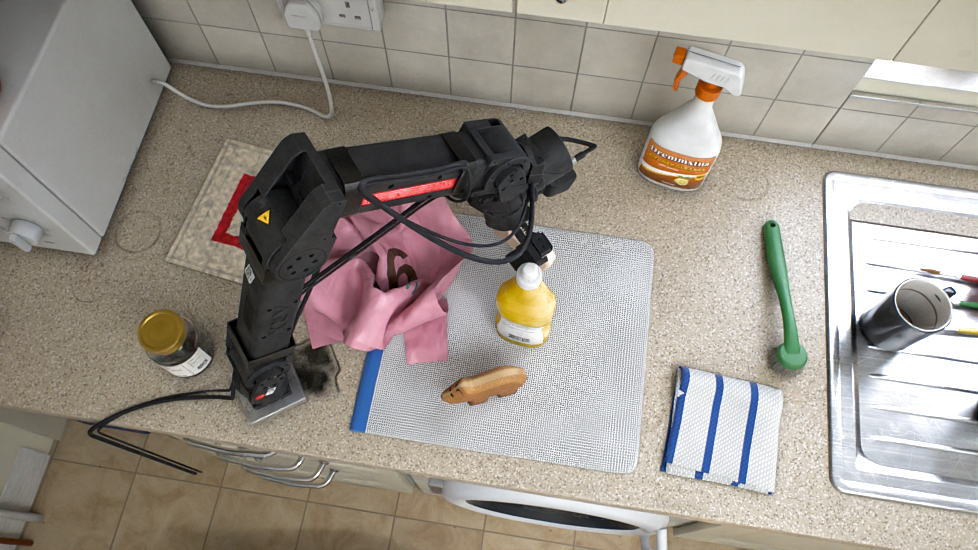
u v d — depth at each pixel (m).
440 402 1.001
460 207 1.119
